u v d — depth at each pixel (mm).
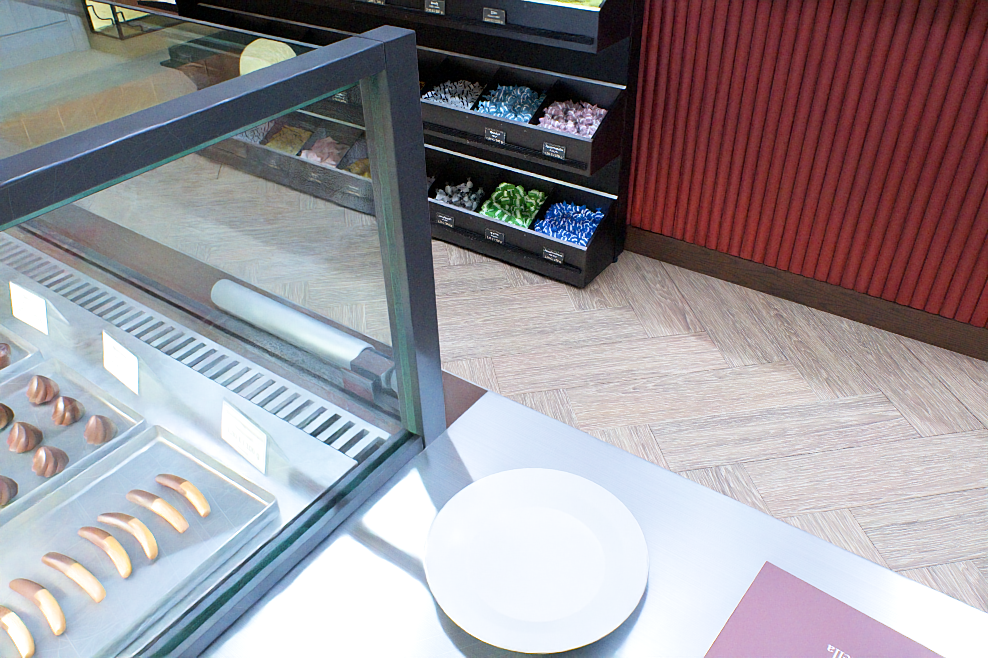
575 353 2188
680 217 2448
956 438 1880
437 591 499
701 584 519
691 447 1878
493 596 509
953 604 502
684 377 2091
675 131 2316
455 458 619
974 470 1795
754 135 2178
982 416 1940
